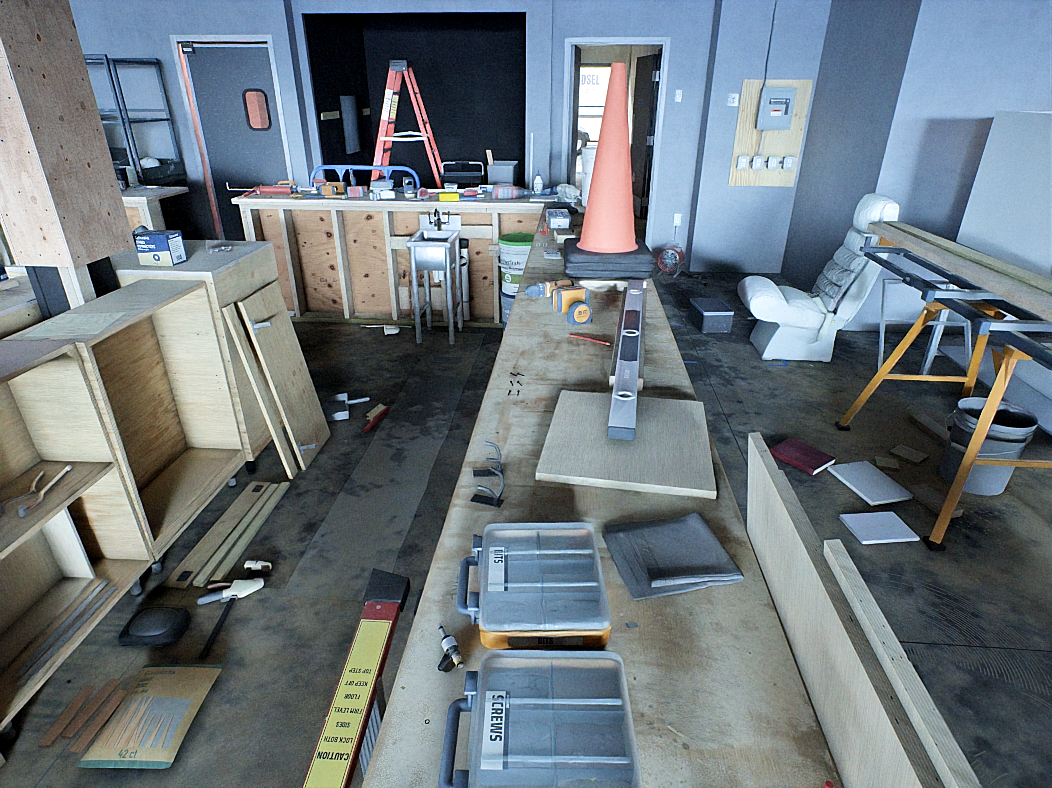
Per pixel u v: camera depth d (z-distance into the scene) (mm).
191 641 2113
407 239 4644
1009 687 1957
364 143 7696
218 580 2352
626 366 1665
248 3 5831
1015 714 1872
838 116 5081
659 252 6711
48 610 2054
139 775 1700
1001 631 2159
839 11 5142
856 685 654
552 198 4545
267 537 2603
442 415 3578
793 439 3277
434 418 3545
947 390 3891
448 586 1015
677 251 6162
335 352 4429
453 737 753
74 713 1864
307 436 3115
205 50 6080
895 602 2281
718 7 5526
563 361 1855
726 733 785
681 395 1652
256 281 2908
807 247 5645
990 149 3392
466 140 8149
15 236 2205
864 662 635
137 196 4663
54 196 2141
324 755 1120
